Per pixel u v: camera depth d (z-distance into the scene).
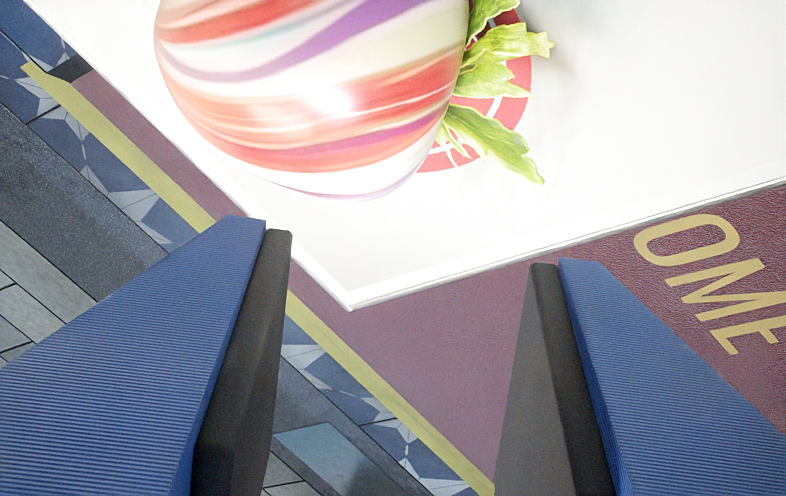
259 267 0.089
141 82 0.251
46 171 1.638
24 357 0.070
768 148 0.210
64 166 1.617
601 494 0.067
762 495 0.065
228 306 0.079
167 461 0.061
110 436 0.062
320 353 1.731
